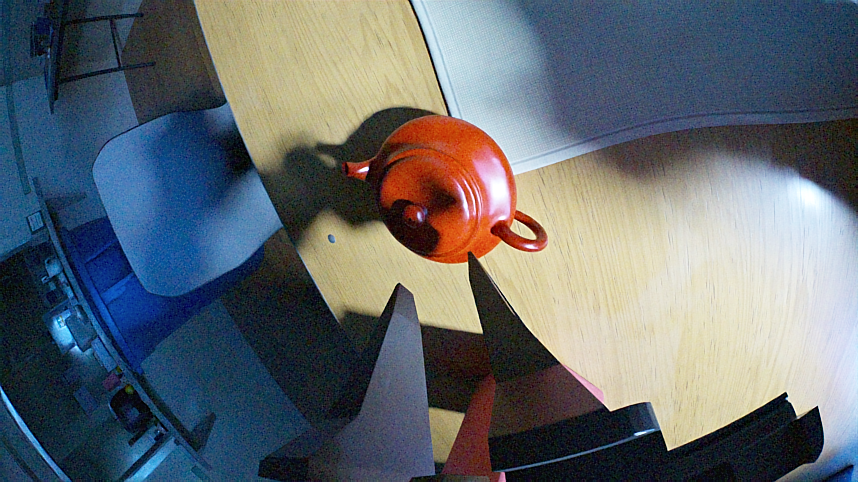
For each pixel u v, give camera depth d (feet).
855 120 0.248
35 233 3.055
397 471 0.288
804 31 0.250
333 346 5.407
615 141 0.475
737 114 0.369
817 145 0.312
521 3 0.440
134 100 5.338
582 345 0.664
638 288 0.562
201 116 1.930
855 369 0.352
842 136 0.276
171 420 4.879
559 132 0.506
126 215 1.498
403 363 0.363
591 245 0.568
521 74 0.491
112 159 1.439
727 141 0.397
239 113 0.786
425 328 0.831
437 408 0.977
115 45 3.675
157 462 4.245
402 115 0.609
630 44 0.403
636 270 0.550
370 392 0.302
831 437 0.420
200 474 4.933
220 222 1.969
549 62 0.465
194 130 1.889
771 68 0.310
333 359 5.616
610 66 0.430
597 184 0.520
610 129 0.471
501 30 0.471
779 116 0.332
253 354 7.192
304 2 0.578
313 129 0.707
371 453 0.271
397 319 0.382
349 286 0.881
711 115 0.390
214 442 5.583
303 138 0.730
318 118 0.689
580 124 0.487
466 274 0.707
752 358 0.499
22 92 2.850
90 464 10.418
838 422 0.401
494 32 0.477
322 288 0.938
